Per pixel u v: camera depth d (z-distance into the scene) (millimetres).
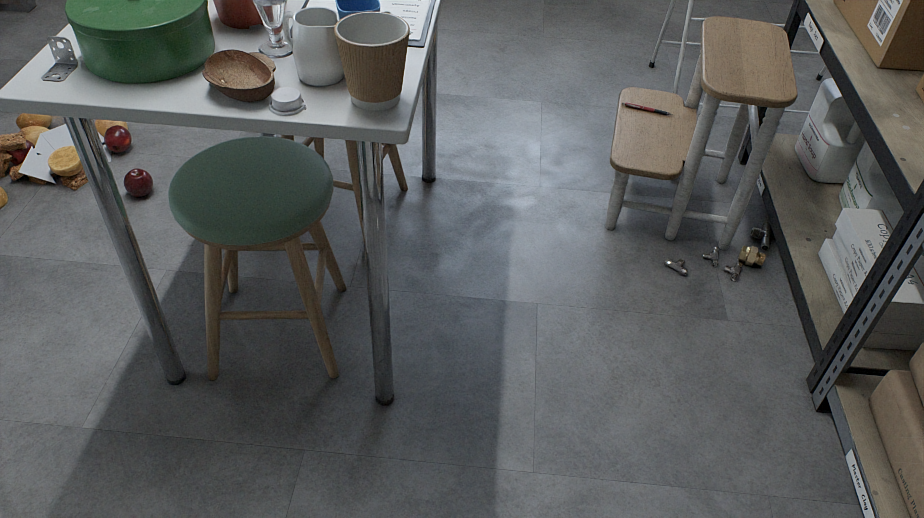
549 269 1907
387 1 1318
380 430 1541
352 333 1728
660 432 1563
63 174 2040
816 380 1623
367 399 1596
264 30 1233
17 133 2090
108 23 1047
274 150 1483
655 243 1995
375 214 1216
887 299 1417
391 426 1549
